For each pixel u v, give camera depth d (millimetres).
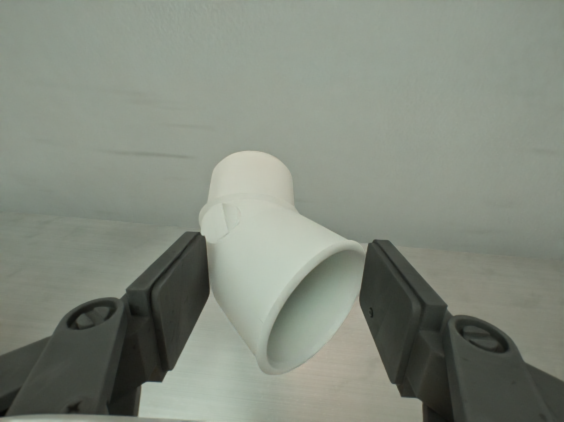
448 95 324
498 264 406
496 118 337
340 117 354
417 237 487
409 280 67
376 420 242
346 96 336
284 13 286
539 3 262
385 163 393
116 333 50
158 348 68
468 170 388
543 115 329
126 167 443
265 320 72
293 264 77
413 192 423
